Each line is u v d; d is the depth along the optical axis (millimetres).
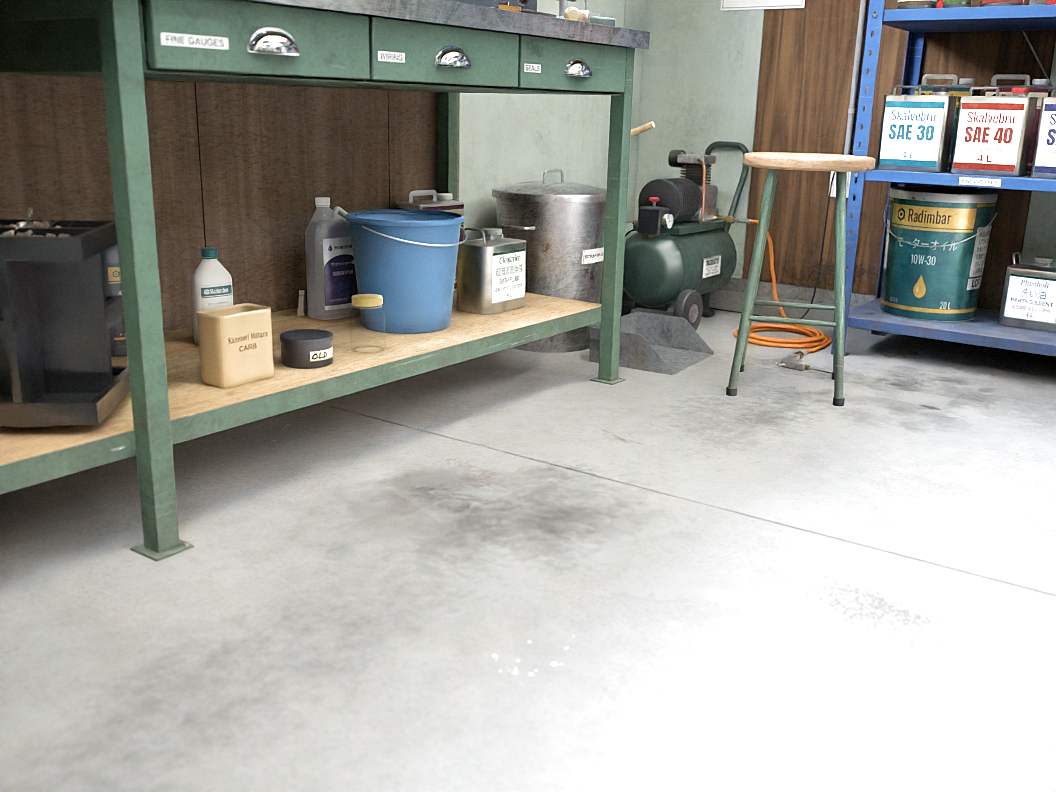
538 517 1796
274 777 1088
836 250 2479
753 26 3452
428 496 1879
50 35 1557
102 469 1971
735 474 2037
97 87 2032
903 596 1537
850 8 3258
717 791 1084
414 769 1107
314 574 1557
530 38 2128
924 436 2312
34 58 1594
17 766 1094
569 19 2255
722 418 2407
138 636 1364
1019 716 1236
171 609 1439
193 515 1765
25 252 1454
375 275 2244
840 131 3359
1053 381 2833
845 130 3349
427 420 2331
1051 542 1749
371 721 1191
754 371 2854
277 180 2445
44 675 1267
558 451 2145
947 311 2982
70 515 1751
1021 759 1153
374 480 1952
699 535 1739
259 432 2215
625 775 1106
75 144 2016
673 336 3089
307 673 1287
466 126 2979
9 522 1716
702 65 3587
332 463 2037
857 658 1358
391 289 2243
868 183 3343
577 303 2695
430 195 2905
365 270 2257
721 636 1405
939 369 2934
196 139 2240
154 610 1435
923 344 3252
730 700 1253
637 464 2079
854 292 3447
